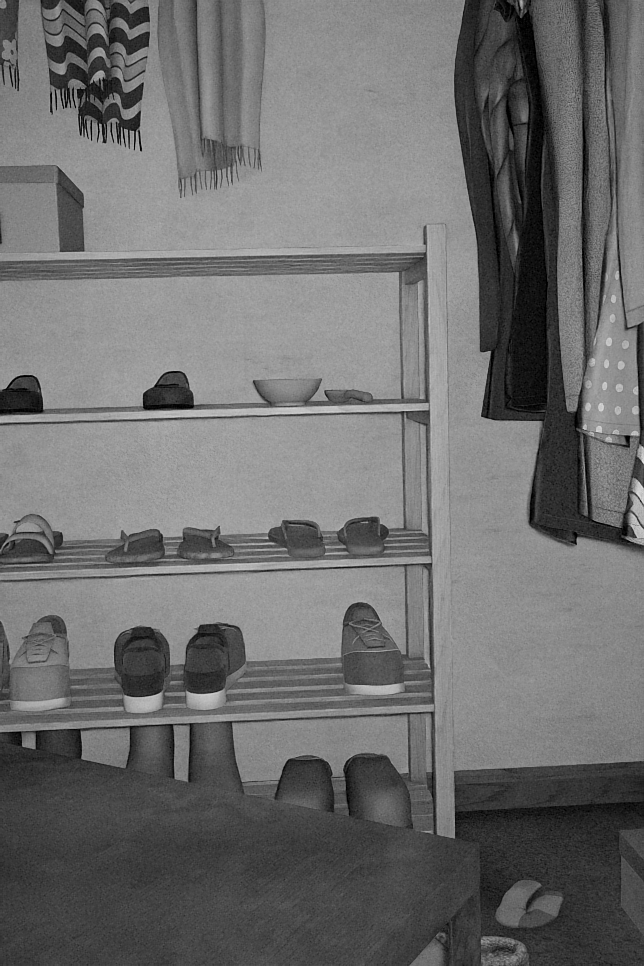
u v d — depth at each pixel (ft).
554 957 4.885
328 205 6.135
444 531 5.299
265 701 5.562
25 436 6.160
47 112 5.978
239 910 2.500
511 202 5.374
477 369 6.293
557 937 5.056
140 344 6.148
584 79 4.325
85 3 5.716
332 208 6.138
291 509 6.308
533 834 6.181
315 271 5.971
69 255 5.051
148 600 6.309
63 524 6.229
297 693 5.655
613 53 3.571
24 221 5.147
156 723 5.319
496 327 5.844
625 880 5.249
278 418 6.246
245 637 6.372
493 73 5.306
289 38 6.022
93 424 6.179
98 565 5.312
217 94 5.809
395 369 6.261
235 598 6.343
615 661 6.541
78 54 5.780
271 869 2.706
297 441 6.268
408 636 6.291
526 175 5.119
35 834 2.953
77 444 6.185
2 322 6.084
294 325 6.195
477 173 5.810
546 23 4.387
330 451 6.287
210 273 5.933
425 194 6.165
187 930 2.415
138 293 6.117
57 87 5.710
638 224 3.487
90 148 6.014
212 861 2.759
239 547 5.750
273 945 2.342
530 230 5.138
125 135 6.019
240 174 6.084
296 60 6.037
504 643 6.482
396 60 6.074
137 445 6.208
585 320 4.400
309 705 5.444
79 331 6.117
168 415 5.161
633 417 4.152
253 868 2.714
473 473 6.358
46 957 2.316
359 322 6.218
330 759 6.487
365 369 6.249
